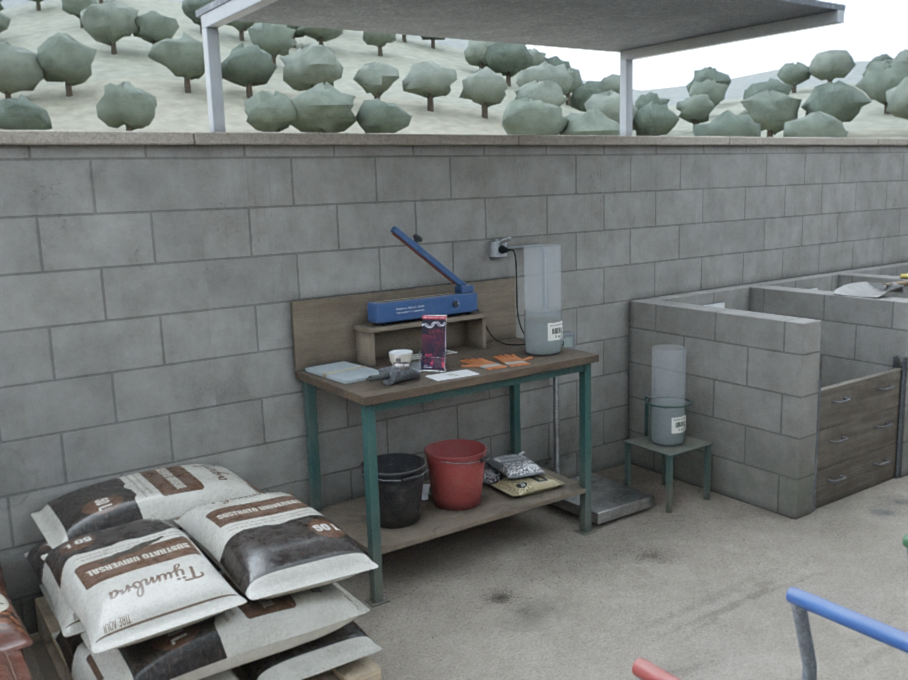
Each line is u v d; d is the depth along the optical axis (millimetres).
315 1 3207
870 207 6132
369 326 3798
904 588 3441
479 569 3713
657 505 4378
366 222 3862
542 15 3605
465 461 3724
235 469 3658
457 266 4174
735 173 5252
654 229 4914
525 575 3645
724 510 4289
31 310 3132
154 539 2675
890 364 4642
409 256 4012
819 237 5829
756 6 3538
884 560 3692
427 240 4057
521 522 4209
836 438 4293
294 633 2546
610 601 3401
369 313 3821
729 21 3869
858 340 4775
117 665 2373
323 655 2650
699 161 5055
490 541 3998
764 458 4250
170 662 2349
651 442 4421
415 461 3763
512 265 4365
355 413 3956
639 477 4792
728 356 4353
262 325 3644
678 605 3355
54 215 3135
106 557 2571
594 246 4668
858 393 4355
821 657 2969
